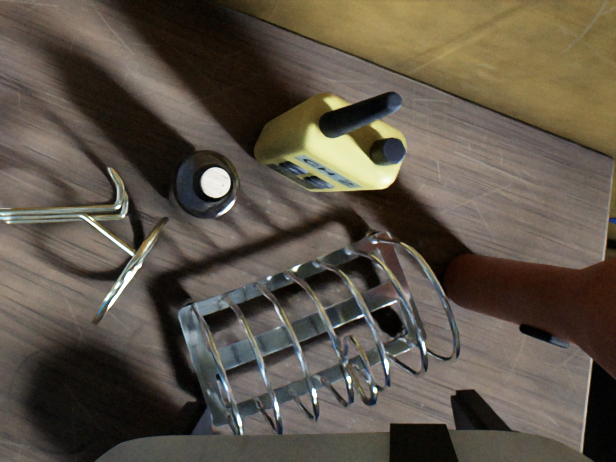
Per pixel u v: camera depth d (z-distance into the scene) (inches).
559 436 11.70
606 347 7.56
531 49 11.07
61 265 13.50
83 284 13.33
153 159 14.45
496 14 10.50
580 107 12.43
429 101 14.89
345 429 11.95
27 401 12.30
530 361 12.34
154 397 12.33
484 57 12.33
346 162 10.06
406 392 12.21
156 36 15.66
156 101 15.00
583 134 13.75
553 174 14.04
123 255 13.59
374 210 13.87
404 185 14.08
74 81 15.22
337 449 3.47
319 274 13.33
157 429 12.06
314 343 12.72
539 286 9.72
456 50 12.63
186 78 15.22
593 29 9.43
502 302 10.66
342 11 13.35
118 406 12.26
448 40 12.36
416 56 13.87
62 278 13.38
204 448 3.79
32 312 13.08
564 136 14.41
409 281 13.19
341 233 13.68
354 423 11.99
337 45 15.38
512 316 10.41
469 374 12.29
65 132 14.72
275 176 14.25
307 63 15.34
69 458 11.81
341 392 12.27
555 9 9.44
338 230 13.71
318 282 13.26
